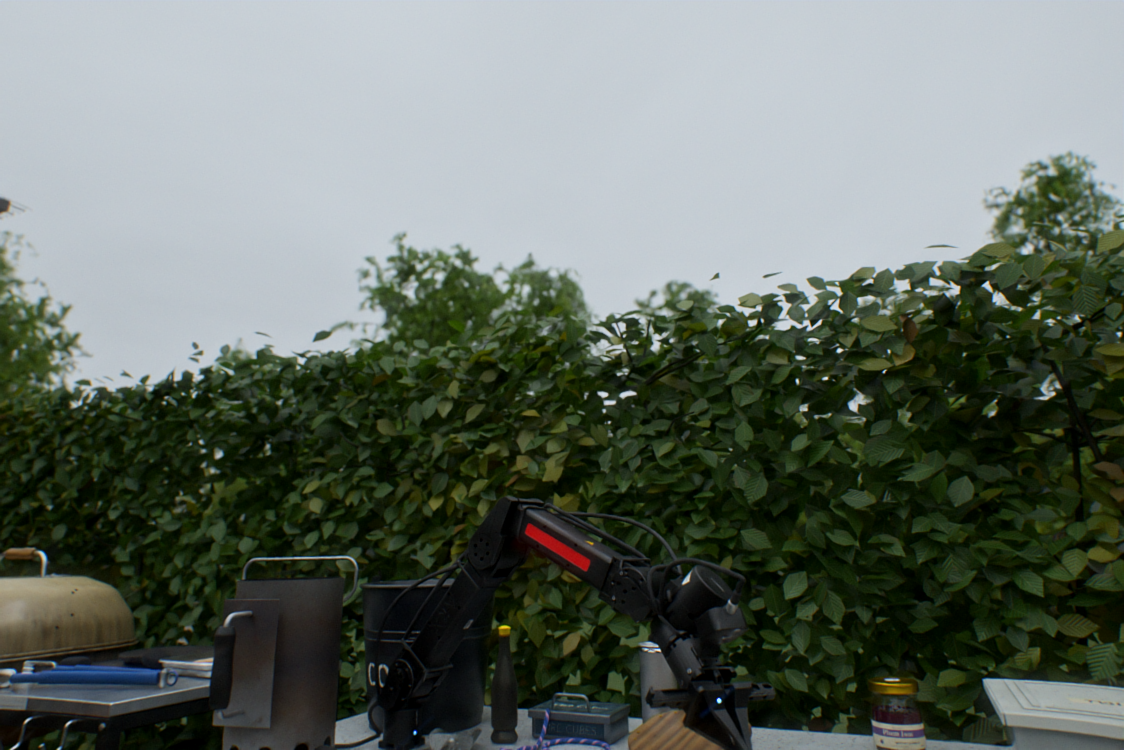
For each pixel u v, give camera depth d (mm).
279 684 1049
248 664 1036
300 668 1065
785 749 1144
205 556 2087
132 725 1181
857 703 1463
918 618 1356
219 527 2109
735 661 1634
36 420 2689
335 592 1135
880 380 1476
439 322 24989
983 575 1502
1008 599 1285
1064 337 1819
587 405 1836
